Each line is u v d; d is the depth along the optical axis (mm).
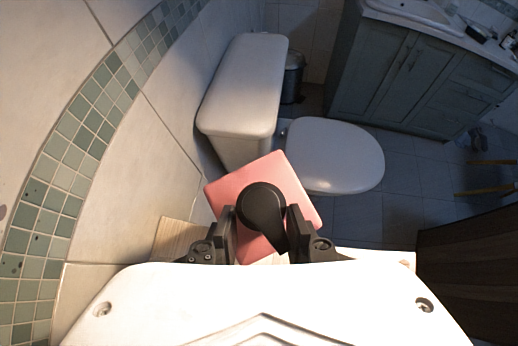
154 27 251
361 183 745
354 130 852
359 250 315
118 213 251
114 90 212
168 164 377
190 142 459
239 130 425
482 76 680
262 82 480
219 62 545
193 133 468
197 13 359
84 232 191
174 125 377
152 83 284
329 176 764
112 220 239
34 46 101
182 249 333
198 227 350
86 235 194
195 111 458
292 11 1080
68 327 147
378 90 1018
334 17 1053
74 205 176
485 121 1349
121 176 252
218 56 528
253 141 461
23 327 94
